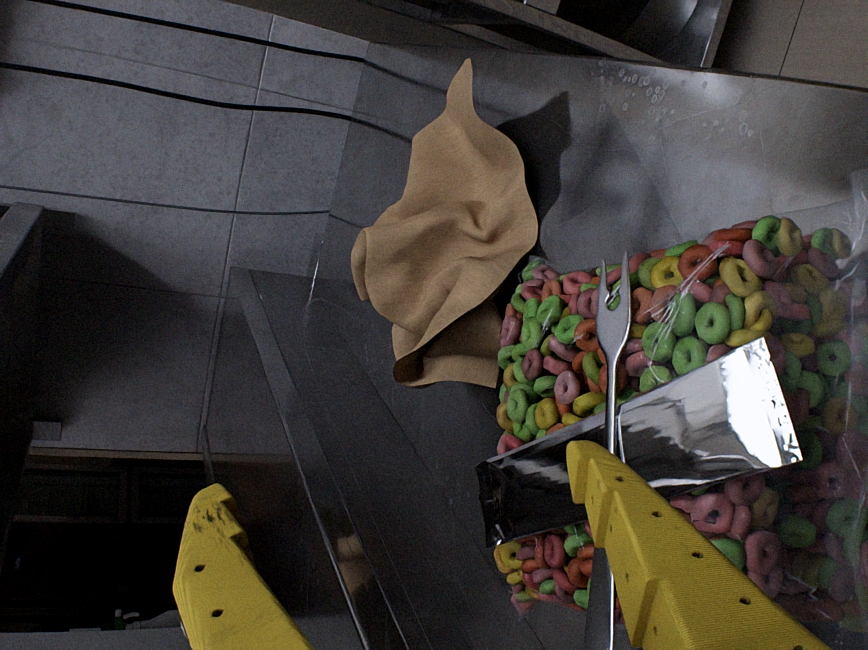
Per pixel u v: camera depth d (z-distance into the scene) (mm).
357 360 787
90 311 945
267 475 635
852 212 261
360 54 955
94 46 811
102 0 792
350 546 461
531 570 267
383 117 800
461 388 554
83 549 3287
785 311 202
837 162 269
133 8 811
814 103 281
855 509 203
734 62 1356
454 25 1440
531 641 418
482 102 573
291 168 984
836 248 244
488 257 506
